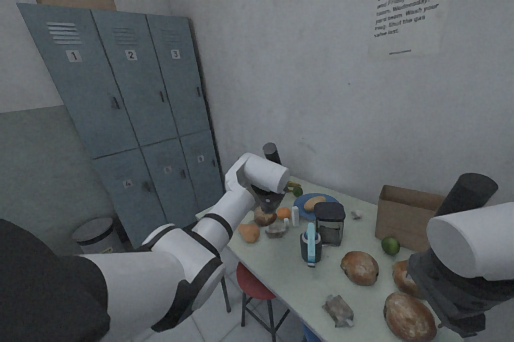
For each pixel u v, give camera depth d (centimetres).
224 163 197.7
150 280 21.7
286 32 97.2
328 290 57.0
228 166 193.3
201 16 144.7
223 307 129.2
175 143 166.3
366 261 57.3
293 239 76.1
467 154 63.4
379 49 71.4
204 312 127.7
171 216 179.7
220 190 207.7
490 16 51.5
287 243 74.6
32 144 141.1
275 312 123.1
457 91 60.4
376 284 57.1
